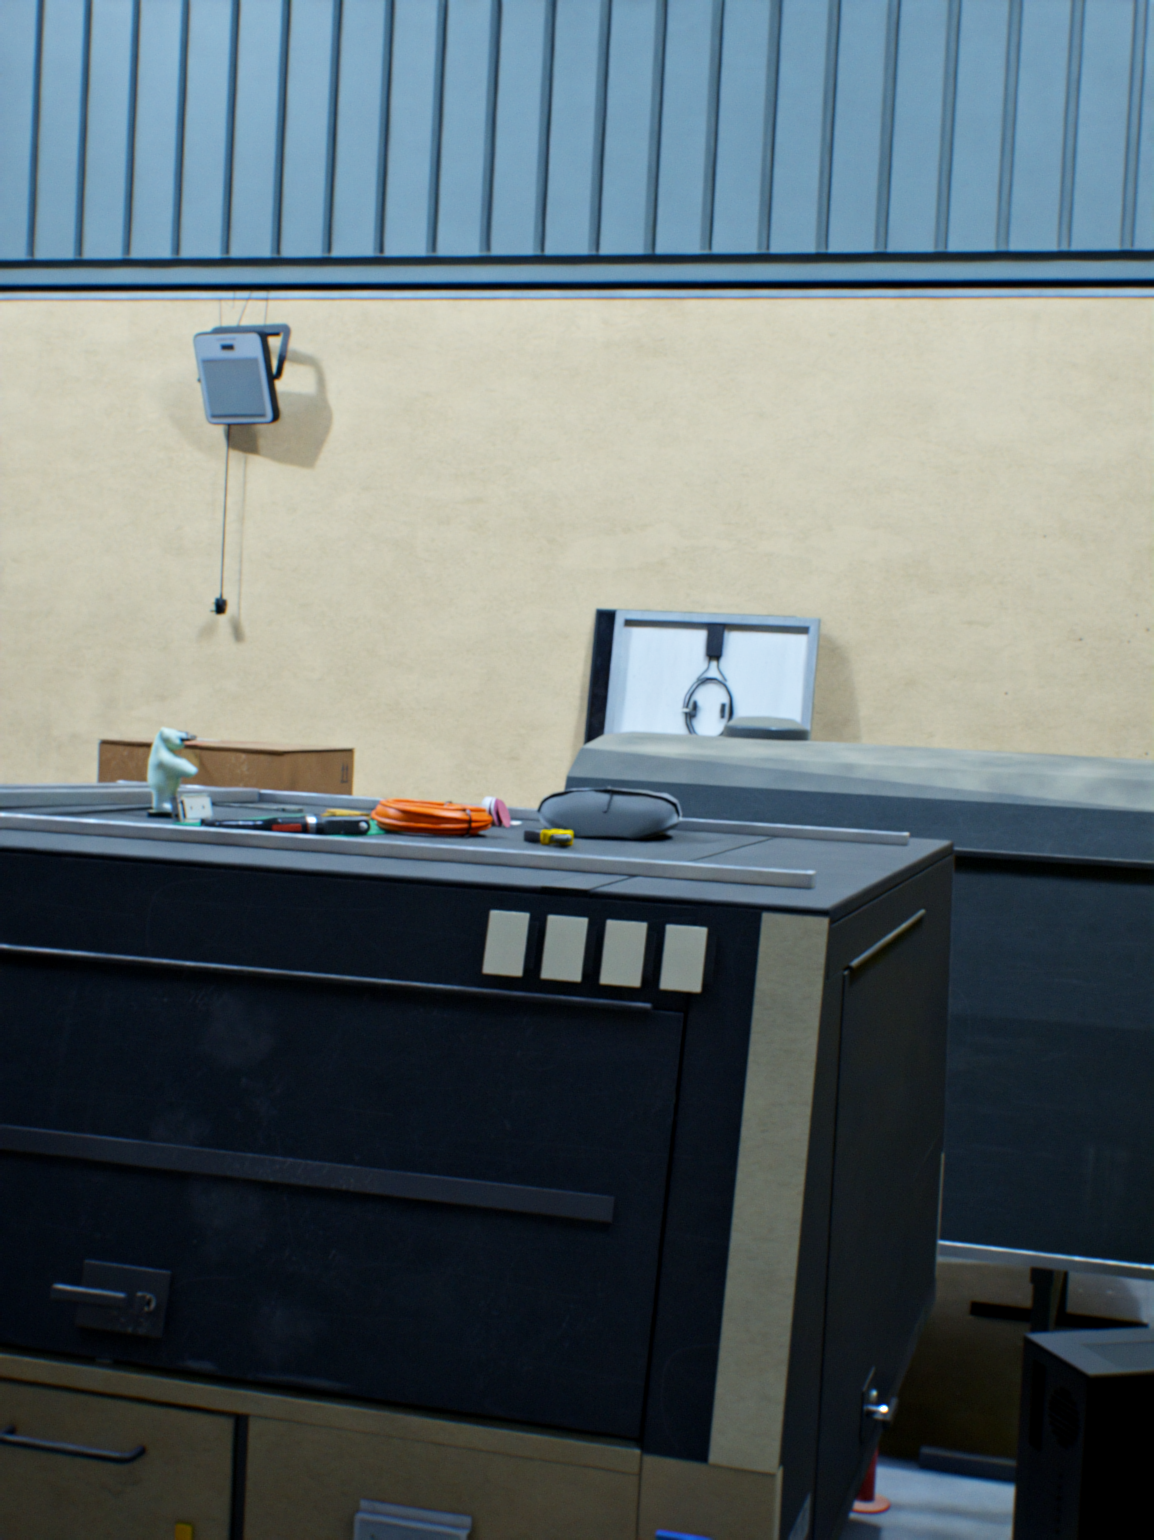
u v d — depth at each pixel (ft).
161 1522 8.298
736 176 21.841
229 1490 8.218
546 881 8.544
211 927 8.669
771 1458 7.630
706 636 21.848
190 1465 8.258
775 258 21.843
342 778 17.597
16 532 24.201
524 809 12.728
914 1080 11.364
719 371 21.918
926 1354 17.498
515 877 8.658
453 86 22.664
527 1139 8.122
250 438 23.380
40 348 24.069
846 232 21.542
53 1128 8.636
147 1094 8.565
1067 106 20.976
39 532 24.120
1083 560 20.951
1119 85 20.777
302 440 23.211
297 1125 8.372
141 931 8.745
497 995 8.268
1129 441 20.807
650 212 22.193
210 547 23.539
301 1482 8.130
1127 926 14.267
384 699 23.009
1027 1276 20.127
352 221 23.012
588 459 22.323
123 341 23.781
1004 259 21.208
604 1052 8.122
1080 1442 12.031
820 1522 8.761
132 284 23.862
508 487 22.572
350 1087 8.351
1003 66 21.079
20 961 8.847
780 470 21.764
